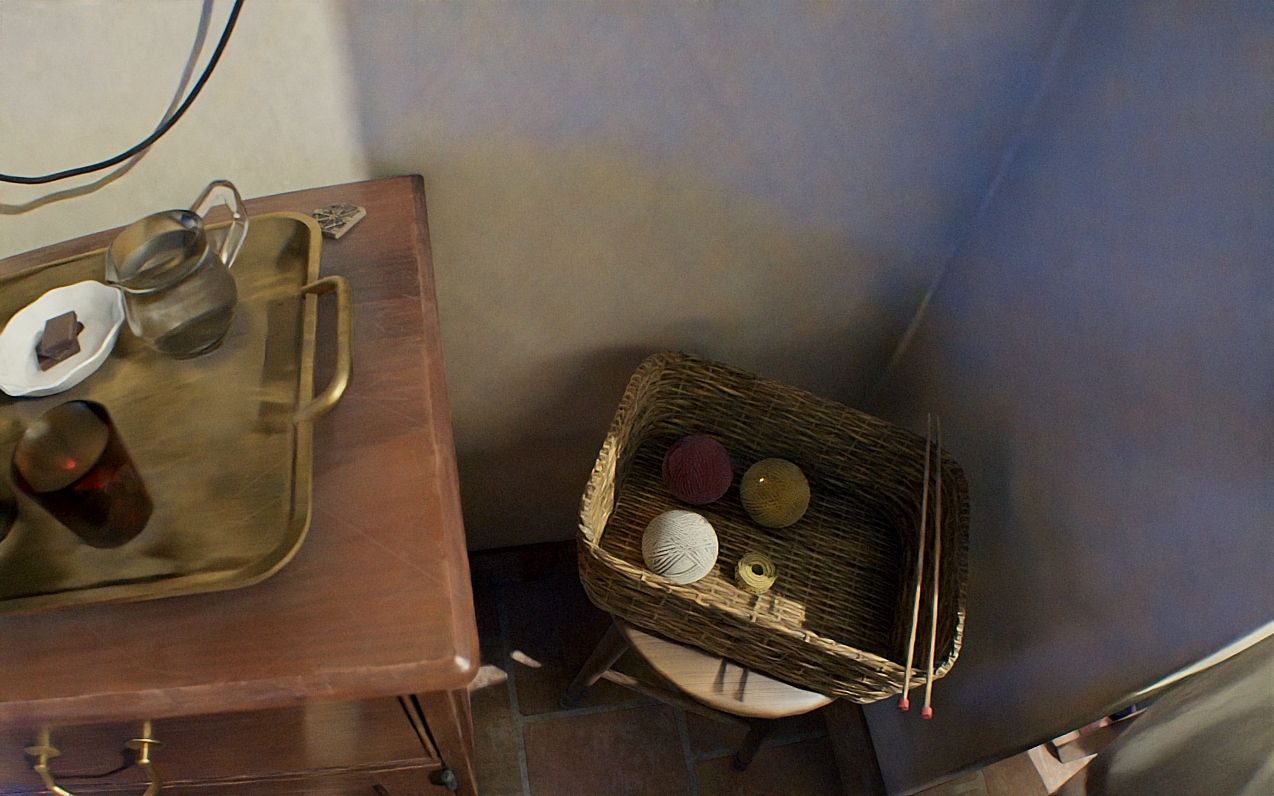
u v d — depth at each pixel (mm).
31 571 321
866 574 663
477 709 1066
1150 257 375
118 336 401
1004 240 535
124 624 311
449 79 435
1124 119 356
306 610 313
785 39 415
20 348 388
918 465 629
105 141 424
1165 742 516
